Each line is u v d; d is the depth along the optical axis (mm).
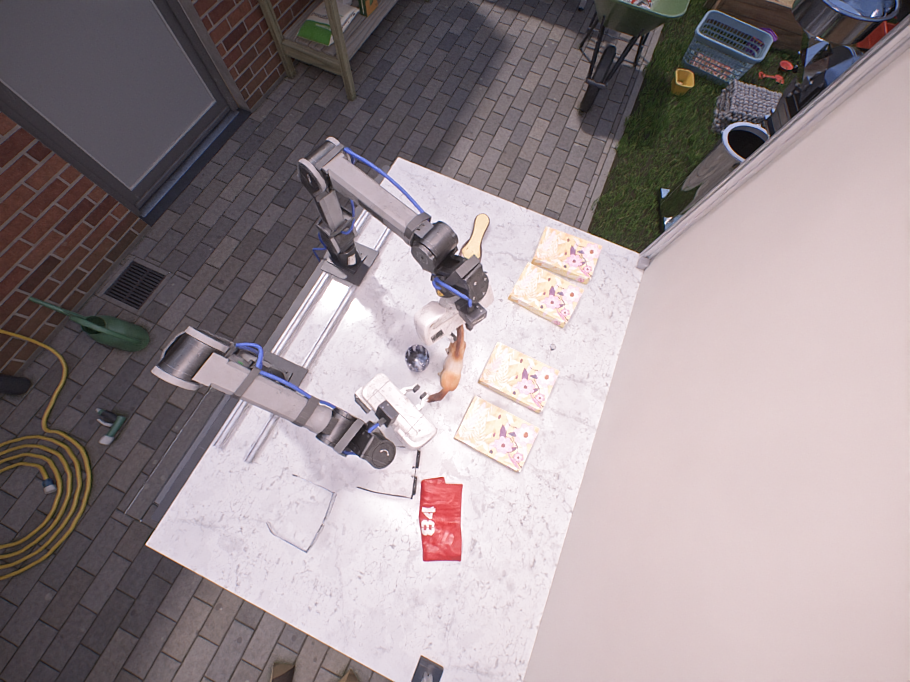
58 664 1314
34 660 1314
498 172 2174
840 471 346
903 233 385
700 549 459
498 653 741
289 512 807
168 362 454
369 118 2267
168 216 1956
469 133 2265
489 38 2572
